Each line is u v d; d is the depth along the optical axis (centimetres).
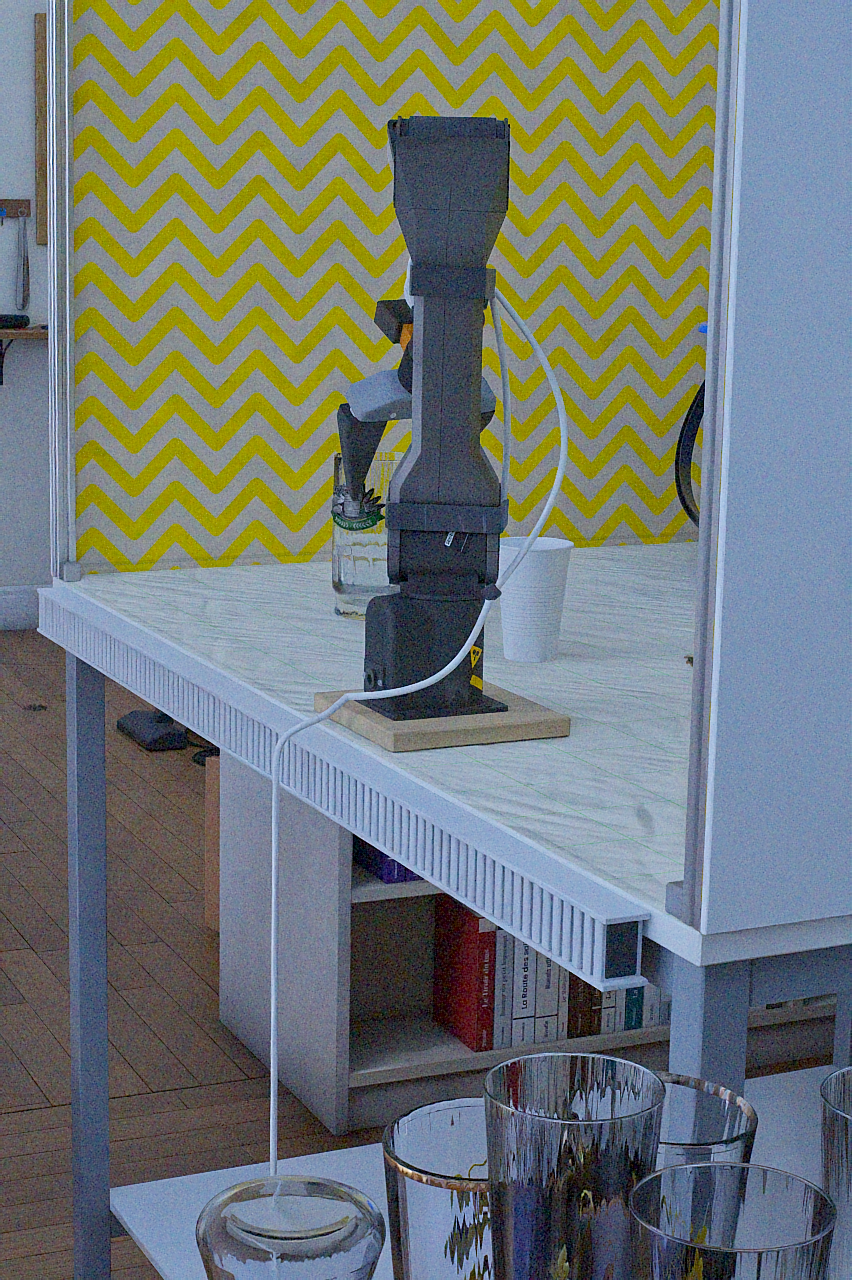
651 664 198.9
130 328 236.0
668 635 212.2
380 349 248.5
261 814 343.6
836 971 132.4
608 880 135.8
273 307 242.3
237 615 217.6
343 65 240.6
